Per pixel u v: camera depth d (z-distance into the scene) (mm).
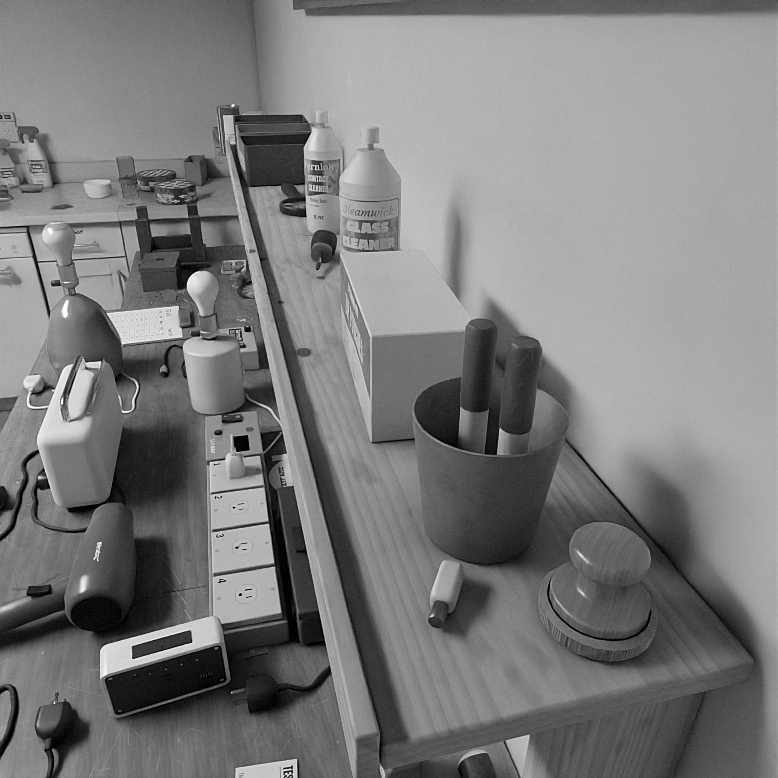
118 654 741
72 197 2864
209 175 3250
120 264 2807
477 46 606
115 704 745
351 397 565
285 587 934
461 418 385
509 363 341
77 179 3113
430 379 486
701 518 374
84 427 1007
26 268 2706
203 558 981
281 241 957
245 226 979
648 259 395
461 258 708
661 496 409
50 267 2742
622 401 439
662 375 394
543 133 503
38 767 705
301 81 1742
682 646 344
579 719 322
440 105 720
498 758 722
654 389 404
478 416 379
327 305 746
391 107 913
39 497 1099
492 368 367
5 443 1236
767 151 302
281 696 784
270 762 714
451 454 352
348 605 365
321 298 764
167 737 737
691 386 370
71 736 736
